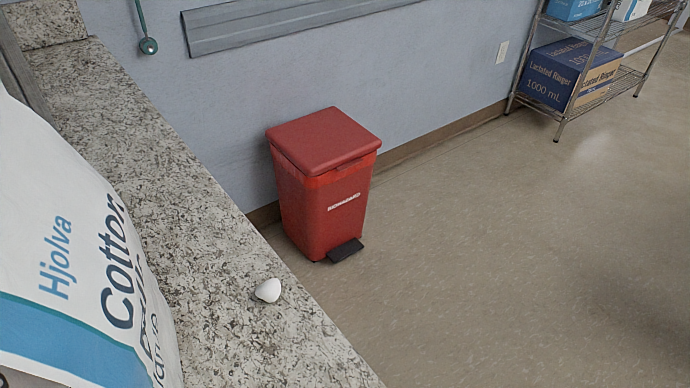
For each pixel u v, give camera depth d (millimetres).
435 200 2041
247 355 478
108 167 707
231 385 453
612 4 1941
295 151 1449
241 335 496
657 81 3015
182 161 724
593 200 2078
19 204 267
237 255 581
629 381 1425
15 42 615
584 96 2393
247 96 1485
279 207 1890
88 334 256
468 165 2247
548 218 1977
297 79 1573
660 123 2610
